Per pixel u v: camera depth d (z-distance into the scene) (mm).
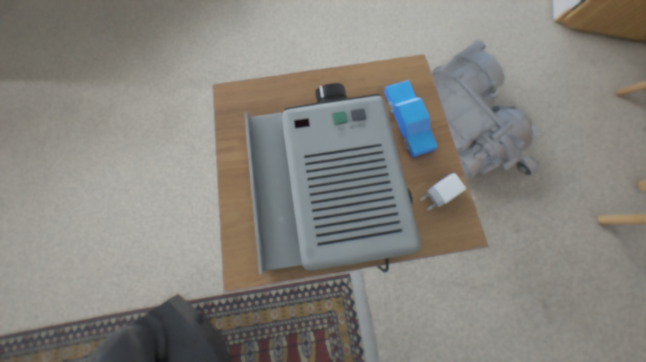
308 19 1800
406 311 1270
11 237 1394
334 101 506
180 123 1581
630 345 1225
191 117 1592
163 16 1824
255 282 512
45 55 1738
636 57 1680
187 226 1401
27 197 1457
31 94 1651
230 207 556
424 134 574
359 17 1801
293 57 1711
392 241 423
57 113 1609
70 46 1758
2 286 1325
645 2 1481
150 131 1567
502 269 1321
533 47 1713
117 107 1617
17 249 1376
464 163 1317
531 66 1671
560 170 1469
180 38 1766
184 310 1165
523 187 1442
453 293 1291
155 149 1533
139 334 1032
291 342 1231
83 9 1851
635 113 1566
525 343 1228
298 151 471
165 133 1562
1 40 1778
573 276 1310
